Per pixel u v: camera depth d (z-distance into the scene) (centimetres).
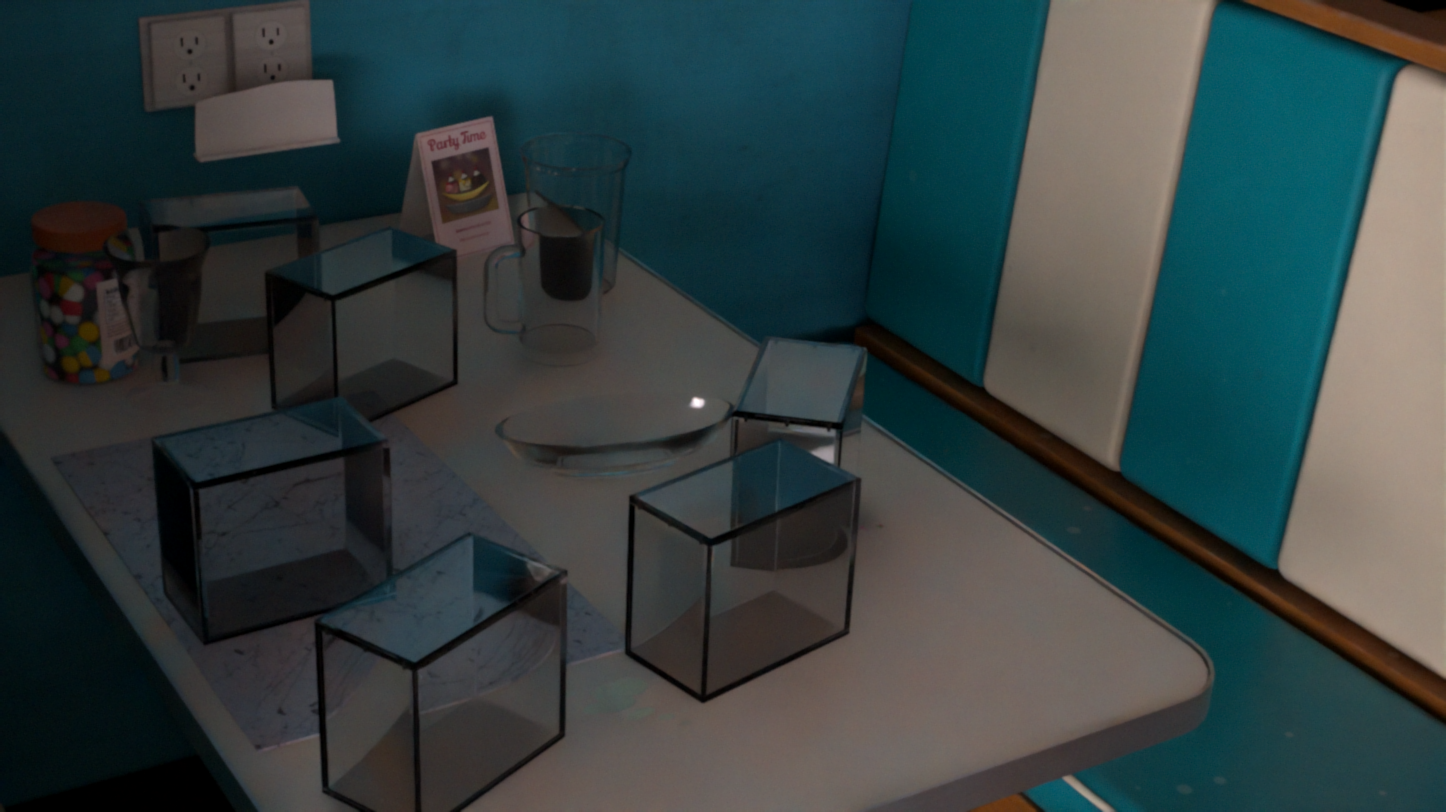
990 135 258.9
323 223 241.7
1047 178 251.1
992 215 260.2
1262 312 225.0
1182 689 162.2
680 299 225.4
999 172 258.3
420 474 187.2
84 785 253.8
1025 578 176.2
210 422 195.0
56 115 220.9
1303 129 217.6
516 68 246.8
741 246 273.8
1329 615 223.2
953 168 265.5
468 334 215.0
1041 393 256.2
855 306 287.7
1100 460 249.4
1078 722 157.5
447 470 188.1
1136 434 243.2
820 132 273.3
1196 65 229.9
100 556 172.7
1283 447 224.6
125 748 254.8
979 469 250.7
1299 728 204.9
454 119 245.2
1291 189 219.8
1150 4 233.8
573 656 162.0
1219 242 229.1
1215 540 236.7
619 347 213.8
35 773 249.7
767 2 261.4
